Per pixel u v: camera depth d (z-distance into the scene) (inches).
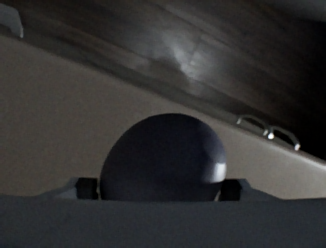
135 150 6.23
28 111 8.40
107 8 41.97
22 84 8.13
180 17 46.60
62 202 5.06
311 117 65.18
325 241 3.98
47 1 38.53
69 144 9.17
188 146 6.08
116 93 9.29
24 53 7.91
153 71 47.54
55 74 8.41
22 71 8.03
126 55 45.12
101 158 9.73
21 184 8.92
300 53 58.46
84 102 8.99
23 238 4.00
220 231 4.37
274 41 55.01
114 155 6.62
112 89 9.21
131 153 6.26
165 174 5.94
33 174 8.98
